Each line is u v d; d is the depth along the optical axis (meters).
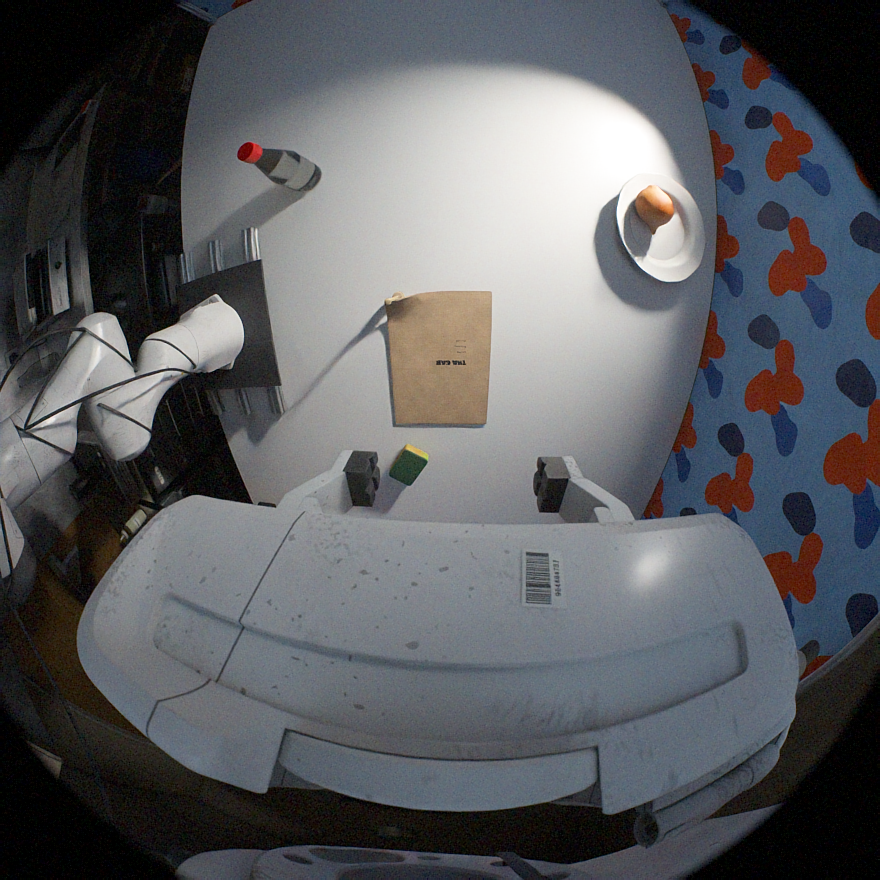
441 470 0.781
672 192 0.350
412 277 0.548
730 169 0.245
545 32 0.188
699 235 0.380
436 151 0.407
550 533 0.072
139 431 0.346
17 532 0.092
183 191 0.420
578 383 0.628
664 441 0.676
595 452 0.714
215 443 1.498
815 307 0.180
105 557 1.013
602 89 0.264
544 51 0.229
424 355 0.627
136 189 0.745
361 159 0.420
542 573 0.062
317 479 0.107
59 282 0.404
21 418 0.128
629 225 0.416
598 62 0.216
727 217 0.327
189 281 0.529
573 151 0.371
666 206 0.334
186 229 0.479
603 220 0.440
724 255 0.383
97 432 0.285
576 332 0.571
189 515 0.076
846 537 0.125
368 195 0.463
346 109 0.352
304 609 0.055
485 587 0.060
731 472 0.447
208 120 0.315
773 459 0.325
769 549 0.303
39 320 0.392
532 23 0.175
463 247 0.509
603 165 0.375
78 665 0.525
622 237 0.425
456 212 0.473
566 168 0.395
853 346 0.113
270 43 0.198
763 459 0.353
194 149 0.358
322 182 0.446
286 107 0.335
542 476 0.114
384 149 0.408
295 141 0.389
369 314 0.593
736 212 0.294
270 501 0.914
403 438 0.741
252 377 0.647
